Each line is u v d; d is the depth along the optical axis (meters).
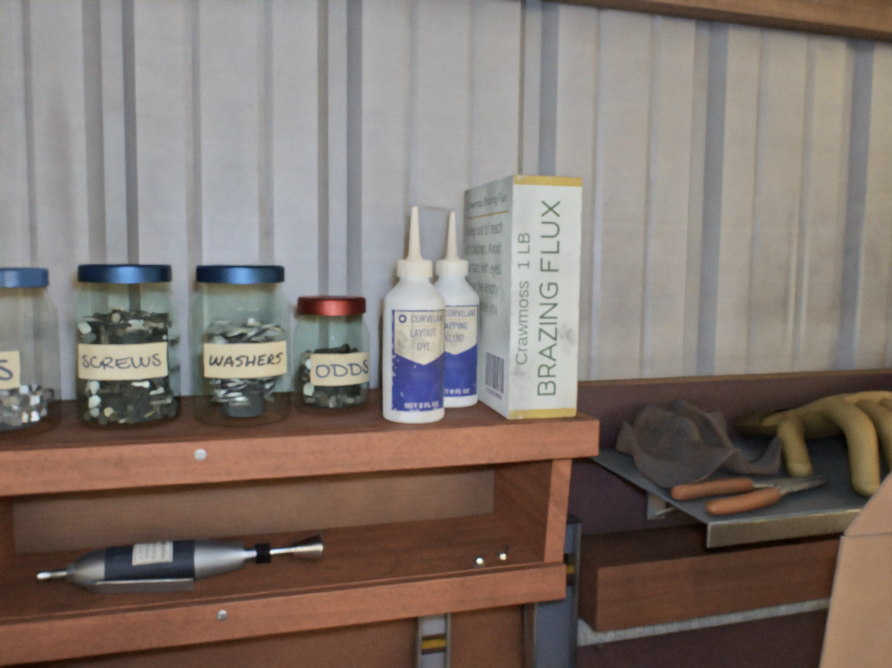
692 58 0.901
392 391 0.609
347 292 0.831
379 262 0.819
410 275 0.607
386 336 0.612
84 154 0.728
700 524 0.889
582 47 0.861
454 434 0.596
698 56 0.924
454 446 0.597
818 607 0.941
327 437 0.568
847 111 0.994
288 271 0.793
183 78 0.746
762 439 0.898
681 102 0.903
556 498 0.662
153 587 0.596
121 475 0.529
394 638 0.801
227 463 0.549
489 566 0.665
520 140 0.860
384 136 0.808
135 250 0.755
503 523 0.774
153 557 0.607
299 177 0.787
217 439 0.549
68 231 0.731
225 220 0.770
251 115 0.768
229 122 0.763
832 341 1.022
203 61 0.750
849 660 0.528
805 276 0.977
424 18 0.807
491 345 0.671
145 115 0.740
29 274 0.543
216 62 0.754
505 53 0.836
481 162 0.840
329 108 0.807
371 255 0.816
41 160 0.718
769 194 0.950
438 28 0.813
